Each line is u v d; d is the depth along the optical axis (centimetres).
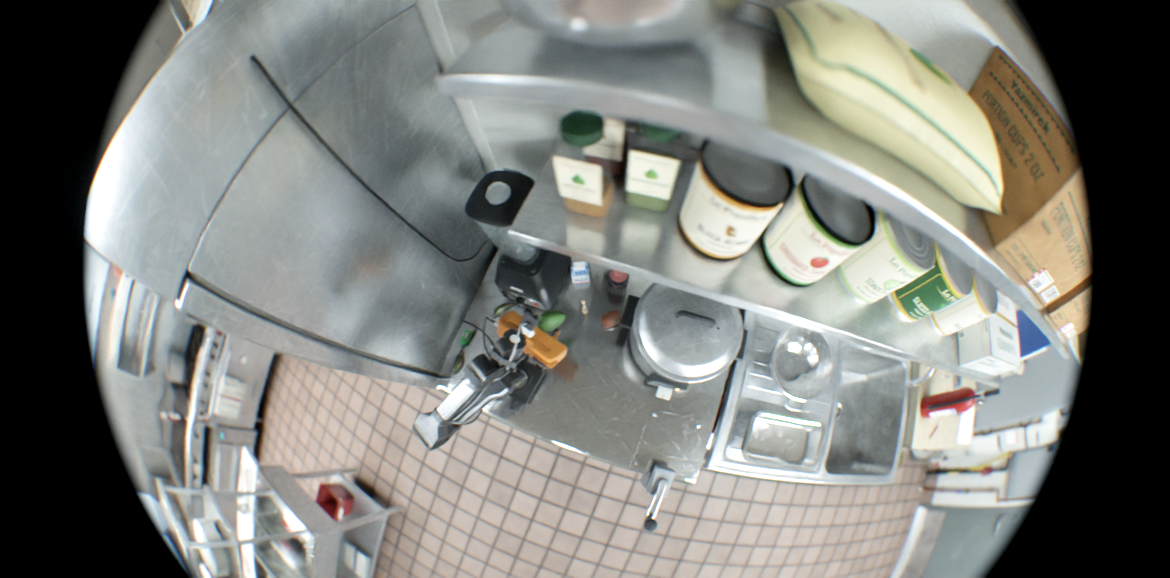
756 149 23.5
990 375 31.3
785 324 100.1
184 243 16.3
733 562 118.2
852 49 15.0
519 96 27.5
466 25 48.2
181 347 91.9
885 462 72.3
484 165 94.7
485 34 49.9
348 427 163.7
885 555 84.9
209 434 89.1
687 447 84.6
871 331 44.8
